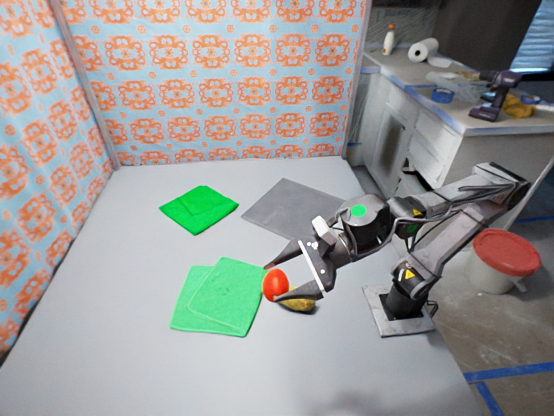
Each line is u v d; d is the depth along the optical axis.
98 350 0.700
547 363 1.438
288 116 1.282
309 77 1.182
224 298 0.804
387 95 2.154
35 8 0.867
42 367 0.668
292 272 0.889
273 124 1.291
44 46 0.886
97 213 1.078
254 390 0.640
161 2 0.973
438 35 2.660
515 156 1.546
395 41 2.648
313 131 1.331
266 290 0.502
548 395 1.331
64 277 0.859
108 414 0.601
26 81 0.807
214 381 0.653
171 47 1.060
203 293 0.815
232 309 0.779
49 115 0.899
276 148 1.370
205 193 1.166
